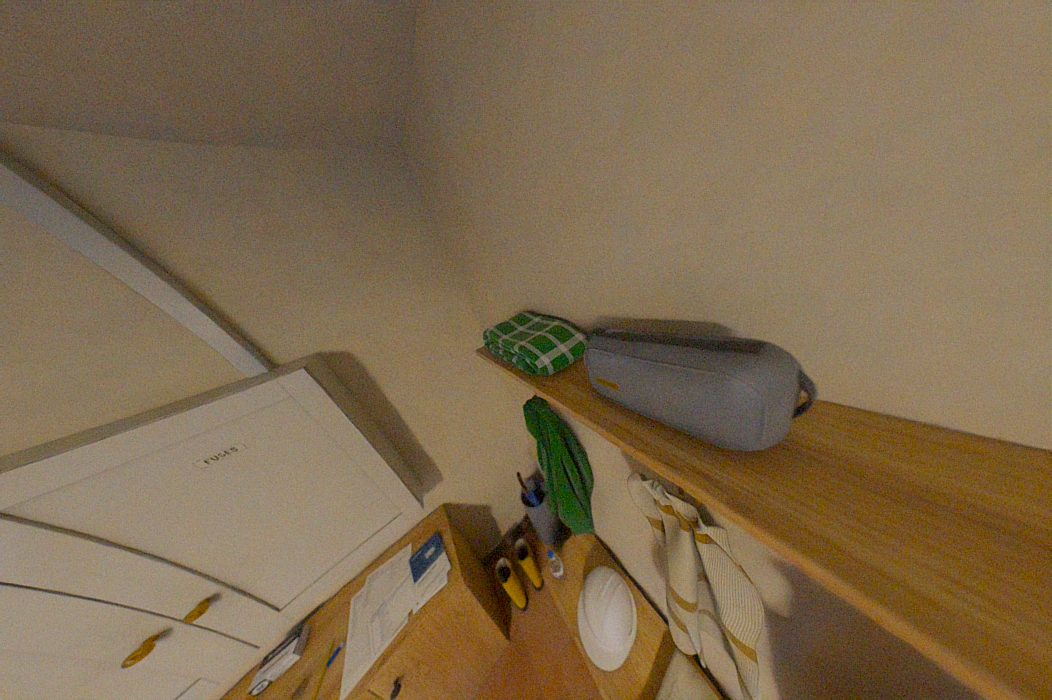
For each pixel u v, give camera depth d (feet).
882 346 0.812
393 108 2.527
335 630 3.584
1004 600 0.574
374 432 3.411
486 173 1.967
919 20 0.622
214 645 2.794
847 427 0.860
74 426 2.506
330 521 3.055
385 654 3.193
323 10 1.684
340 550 3.204
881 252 0.737
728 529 1.689
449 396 4.273
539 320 2.093
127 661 2.456
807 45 0.701
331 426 2.791
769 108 0.764
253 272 2.726
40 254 2.274
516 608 5.016
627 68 0.970
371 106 2.426
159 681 2.697
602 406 1.239
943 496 0.694
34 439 2.455
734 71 0.787
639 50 0.927
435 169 2.700
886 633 1.292
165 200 2.427
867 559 0.621
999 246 0.656
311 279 2.959
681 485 0.848
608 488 2.996
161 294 2.402
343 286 3.128
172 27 1.670
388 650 3.210
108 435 2.162
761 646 2.079
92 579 2.300
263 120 2.313
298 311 2.962
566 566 4.132
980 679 0.527
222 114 2.202
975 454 0.758
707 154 0.887
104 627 2.410
